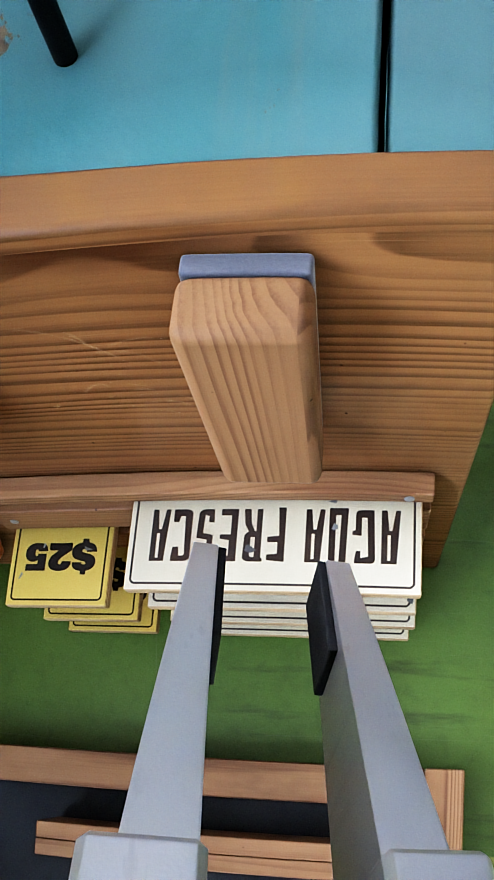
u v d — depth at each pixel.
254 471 0.292
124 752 0.516
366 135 0.195
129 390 0.289
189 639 0.117
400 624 0.452
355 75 0.200
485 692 0.530
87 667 0.565
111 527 0.437
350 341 0.247
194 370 0.212
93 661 0.565
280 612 0.461
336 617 0.134
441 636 0.541
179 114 0.204
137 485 0.377
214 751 0.543
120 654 0.564
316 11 0.206
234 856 0.464
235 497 0.377
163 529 0.385
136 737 0.550
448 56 0.203
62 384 0.283
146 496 0.379
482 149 0.195
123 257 0.203
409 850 0.087
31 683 0.567
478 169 0.180
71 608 0.477
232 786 0.503
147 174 0.191
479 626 0.540
